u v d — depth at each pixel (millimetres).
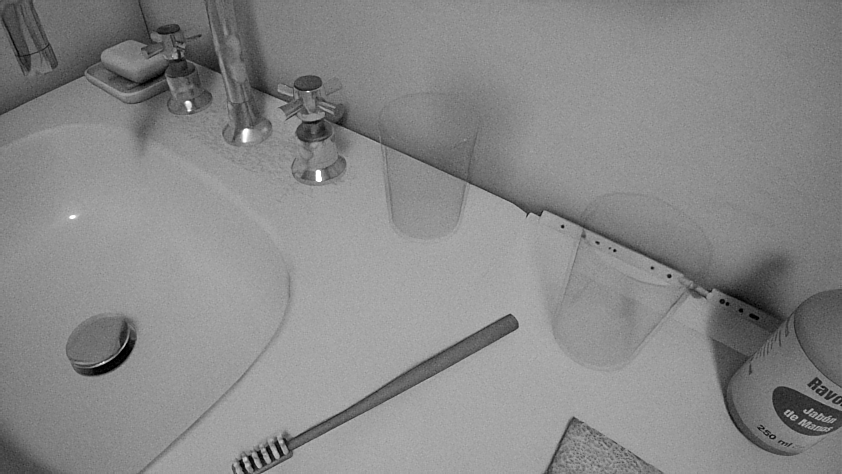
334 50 434
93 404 389
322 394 278
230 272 468
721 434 262
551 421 269
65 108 507
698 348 305
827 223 263
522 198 403
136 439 366
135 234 521
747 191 285
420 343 306
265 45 490
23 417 368
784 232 284
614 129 318
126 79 547
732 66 251
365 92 442
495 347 305
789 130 250
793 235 281
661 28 263
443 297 333
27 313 448
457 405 276
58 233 509
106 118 491
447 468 249
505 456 254
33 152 475
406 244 368
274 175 425
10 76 499
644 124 303
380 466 249
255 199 401
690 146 292
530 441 261
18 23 258
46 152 484
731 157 280
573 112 329
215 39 394
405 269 350
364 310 323
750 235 299
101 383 404
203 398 393
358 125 476
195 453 249
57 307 458
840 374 197
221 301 463
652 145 308
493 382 287
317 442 257
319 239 369
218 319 451
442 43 361
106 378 408
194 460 247
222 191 416
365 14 388
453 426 266
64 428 368
